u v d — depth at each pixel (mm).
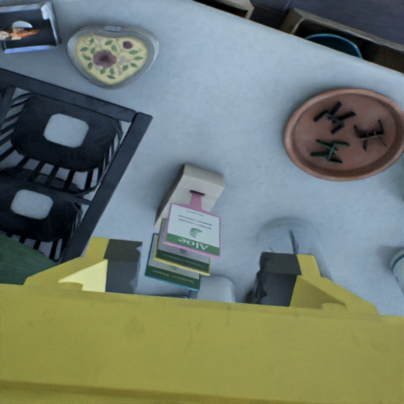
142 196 768
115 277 195
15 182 691
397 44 1374
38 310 148
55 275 178
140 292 832
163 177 757
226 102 714
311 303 190
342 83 703
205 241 622
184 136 733
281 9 1374
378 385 135
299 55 689
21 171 736
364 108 709
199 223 653
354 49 1279
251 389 130
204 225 653
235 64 694
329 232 789
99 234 793
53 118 724
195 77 701
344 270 814
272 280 195
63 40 684
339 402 129
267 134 731
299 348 144
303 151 734
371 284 824
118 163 679
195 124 726
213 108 717
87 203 702
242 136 732
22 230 787
